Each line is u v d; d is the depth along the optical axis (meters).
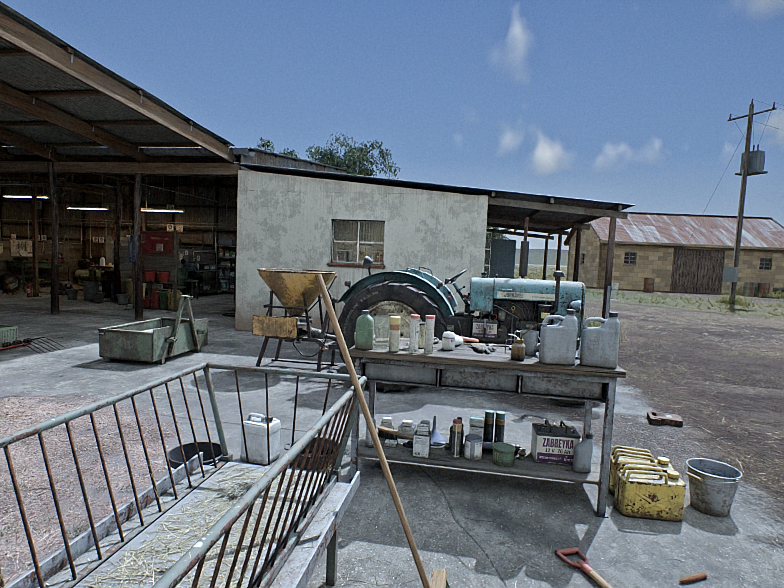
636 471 2.792
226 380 5.408
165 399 4.635
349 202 8.296
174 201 16.915
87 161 10.421
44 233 17.964
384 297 5.070
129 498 2.782
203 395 4.815
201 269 14.738
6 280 13.382
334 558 2.109
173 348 6.139
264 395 4.904
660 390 5.794
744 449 3.974
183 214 16.906
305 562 1.432
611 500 3.012
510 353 3.098
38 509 2.624
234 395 4.860
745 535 2.677
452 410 4.681
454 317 5.595
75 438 3.607
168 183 16.911
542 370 2.789
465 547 2.451
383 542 2.463
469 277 8.027
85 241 17.685
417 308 5.016
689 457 3.756
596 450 3.821
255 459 3.289
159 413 4.236
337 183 8.309
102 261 14.822
